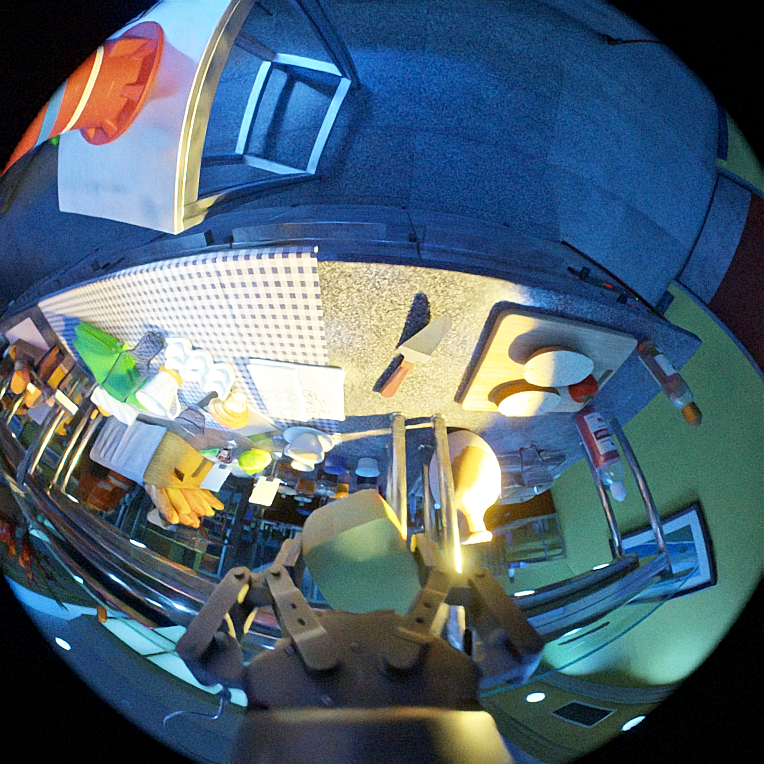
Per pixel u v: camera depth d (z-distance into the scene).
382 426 0.599
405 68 0.495
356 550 0.112
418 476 0.806
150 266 0.282
